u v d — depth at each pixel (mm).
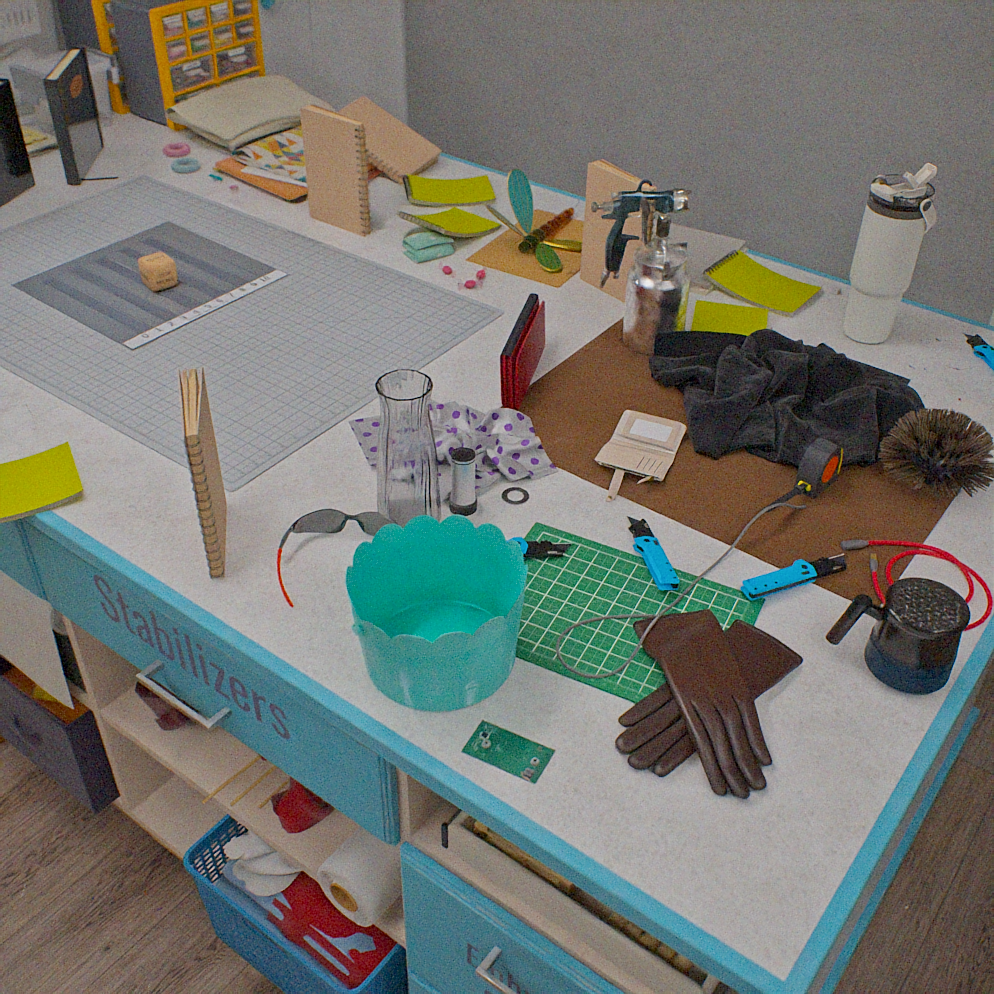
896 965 1889
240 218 2084
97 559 1344
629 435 1535
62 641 1709
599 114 2705
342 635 1243
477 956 1281
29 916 1930
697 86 2511
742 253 1955
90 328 1756
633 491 1455
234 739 1707
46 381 1633
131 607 1393
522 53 2753
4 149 2084
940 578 1336
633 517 1416
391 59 3000
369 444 1527
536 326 1646
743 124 2489
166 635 1368
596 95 2684
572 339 1762
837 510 1432
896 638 1152
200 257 1952
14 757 2196
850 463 1481
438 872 1253
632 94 2622
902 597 1160
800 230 2533
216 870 1678
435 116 3025
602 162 1805
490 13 2751
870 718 1163
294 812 1566
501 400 1588
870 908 1814
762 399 1582
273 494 1439
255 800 1620
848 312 1761
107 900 1957
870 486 1473
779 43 2347
